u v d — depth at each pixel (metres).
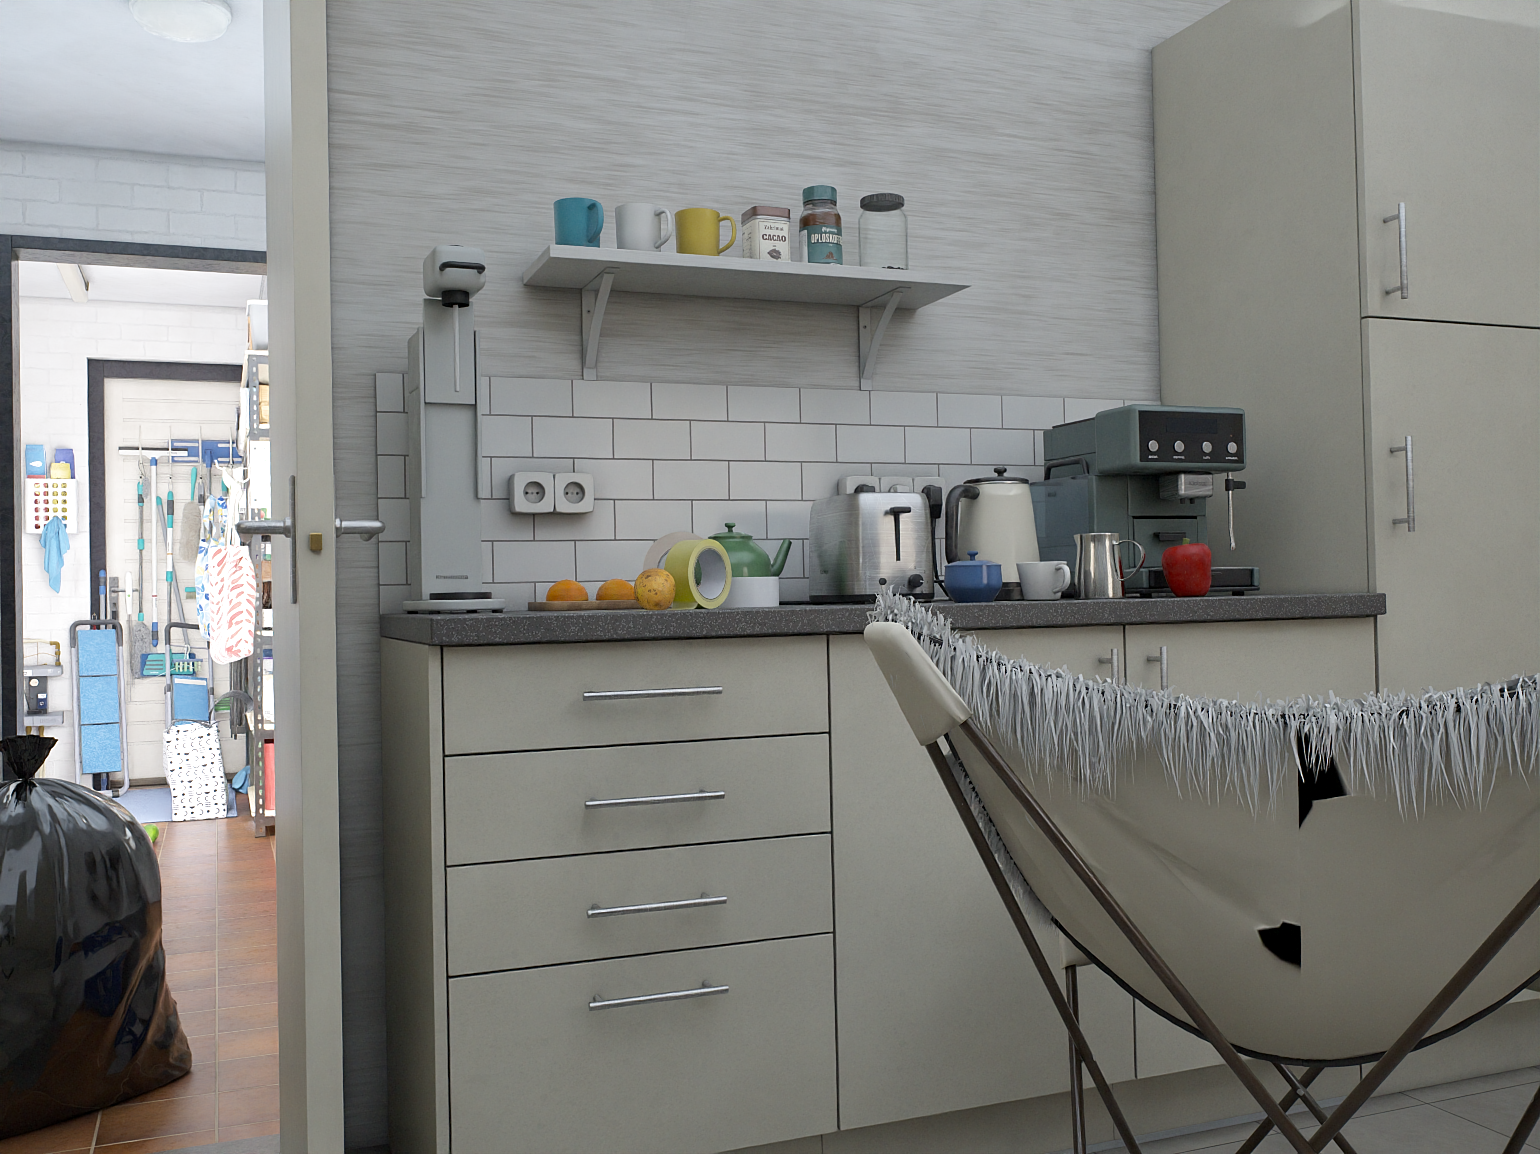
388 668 2.317
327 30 2.425
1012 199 2.917
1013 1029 2.193
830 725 2.095
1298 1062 1.779
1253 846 1.568
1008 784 1.498
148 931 2.699
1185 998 1.485
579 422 2.563
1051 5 2.964
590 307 2.578
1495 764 1.418
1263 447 2.743
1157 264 3.043
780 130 2.730
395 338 2.454
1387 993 1.621
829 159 2.767
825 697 2.090
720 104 2.686
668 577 2.078
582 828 1.951
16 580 4.734
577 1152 1.938
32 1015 2.481
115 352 7.236
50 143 4.779
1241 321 2.797
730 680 2.036
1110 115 3.012
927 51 2.853
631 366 2.609
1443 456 2.547
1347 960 1.605
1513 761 1.440
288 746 1.870
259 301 5.764
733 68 2.698
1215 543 2.878
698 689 1.973
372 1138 2.407
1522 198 2.635
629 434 2.597
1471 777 1.436
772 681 2.060
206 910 4.312
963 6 2.886
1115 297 3.005
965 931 2.166
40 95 4.333
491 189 2.522
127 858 2.666
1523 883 1.510
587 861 1.953
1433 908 1.548
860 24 2.799
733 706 2.037
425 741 1.914
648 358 2.621
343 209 2.428
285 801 1.978
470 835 1.895
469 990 1.890
